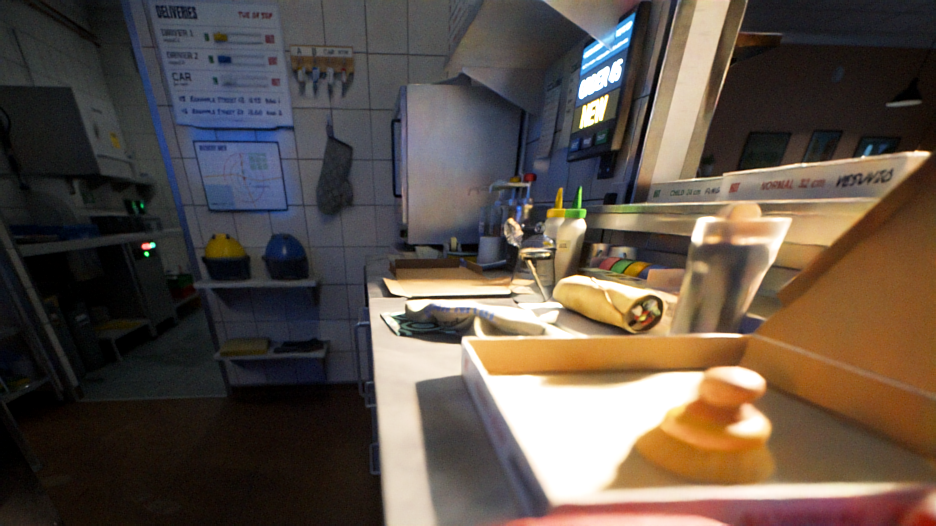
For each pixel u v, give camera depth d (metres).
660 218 0.819
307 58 2.073
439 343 0.620
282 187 2.358
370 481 2.063
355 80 2.151
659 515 0.221
